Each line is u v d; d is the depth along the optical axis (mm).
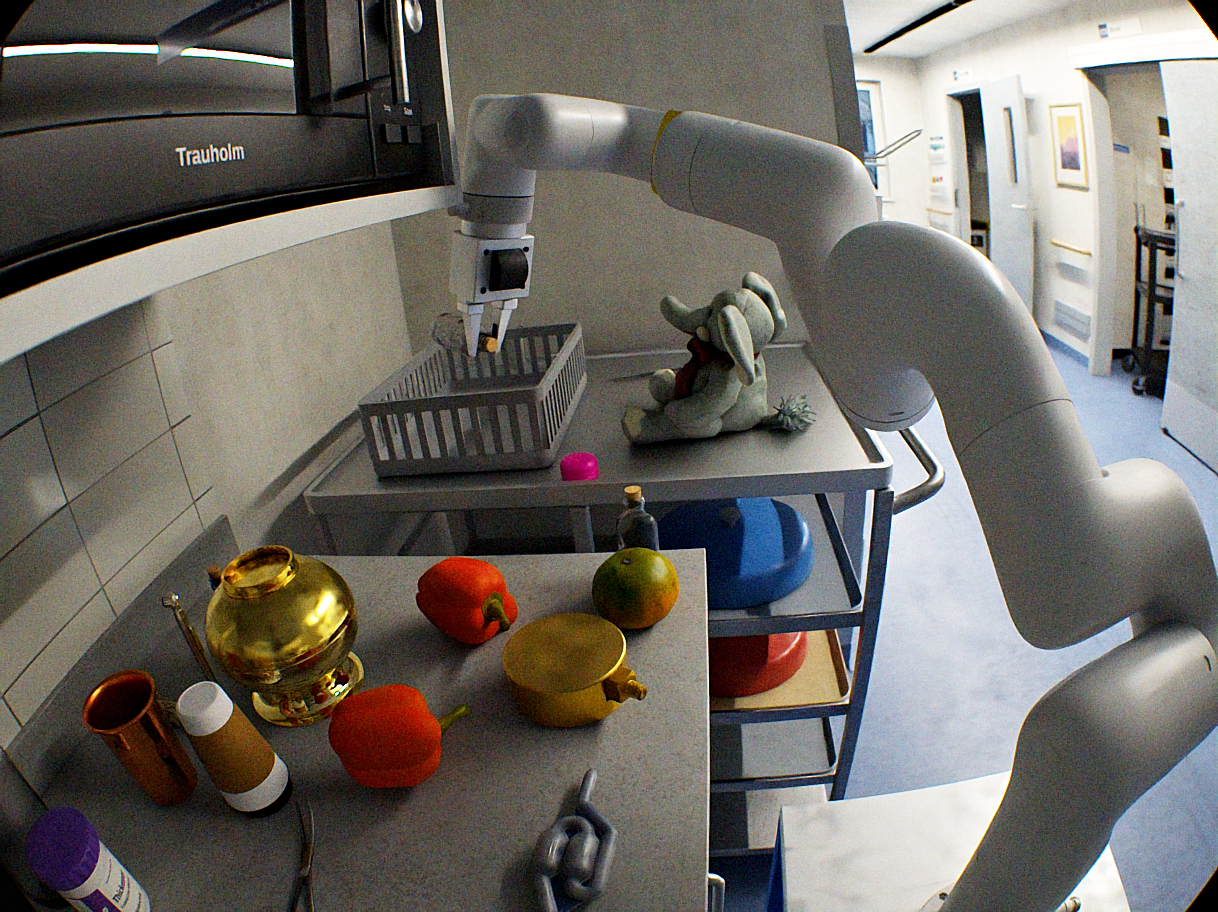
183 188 237
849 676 1691
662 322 1390
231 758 382
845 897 452
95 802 382
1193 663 239
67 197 165
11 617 399
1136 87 3306
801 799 1179
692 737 476
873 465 762
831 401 1001
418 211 489
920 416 448
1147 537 269
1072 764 238
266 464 905
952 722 1452
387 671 576
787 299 1342
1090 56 2588
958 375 336
